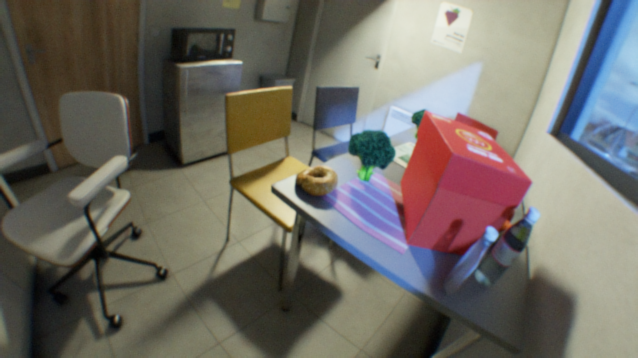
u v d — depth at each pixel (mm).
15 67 804
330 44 2576
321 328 960
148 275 939
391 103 2273
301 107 3093
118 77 1491
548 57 1199
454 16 1598
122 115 690
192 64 1487
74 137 703
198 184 1684
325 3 2432
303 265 1284
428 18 1756
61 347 481
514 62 1404
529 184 398
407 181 702
